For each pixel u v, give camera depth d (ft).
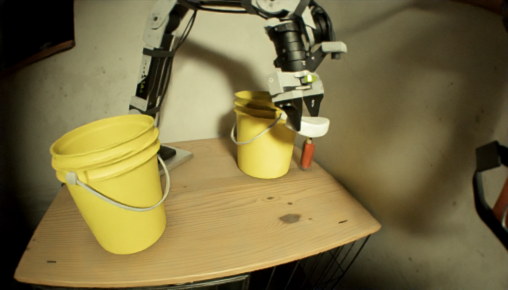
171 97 2.223
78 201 0.827
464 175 0.538
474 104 0.391
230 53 2.065
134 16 1.606
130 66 1.916
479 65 0.267
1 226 2.505
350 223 1.232
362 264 1.424
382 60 0.960
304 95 1.238
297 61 0.981
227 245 1.138
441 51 0.487
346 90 1.416
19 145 1.956
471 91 0.386
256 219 1.314
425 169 0.822
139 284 0.936
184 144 2.373
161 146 2.082
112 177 0.754
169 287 1.066
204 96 2.296
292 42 0.942
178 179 1.730
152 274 0.963
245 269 1.022
